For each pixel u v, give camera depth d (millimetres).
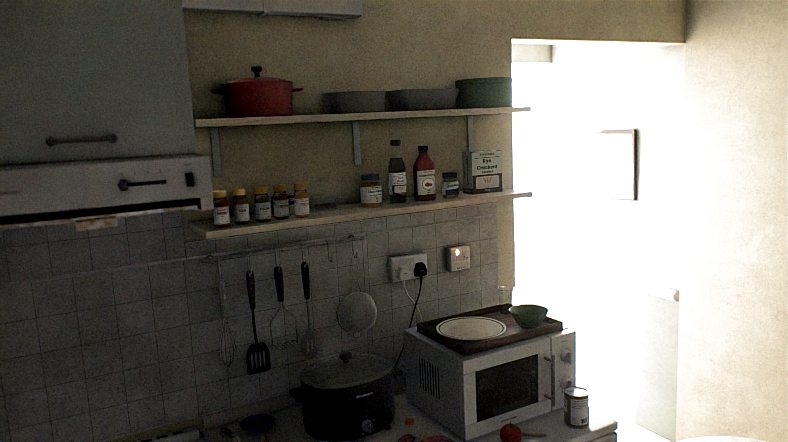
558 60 3582
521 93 4629
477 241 2411
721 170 2794
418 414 2108
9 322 1679
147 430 1883
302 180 2047
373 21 2106
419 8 2185
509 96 2154
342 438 1822
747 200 2705
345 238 2136
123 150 1480
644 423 3344
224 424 1996
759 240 2680
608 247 3420
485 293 2460
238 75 1909
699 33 2809
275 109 1754
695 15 2816
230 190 1937
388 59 2149
